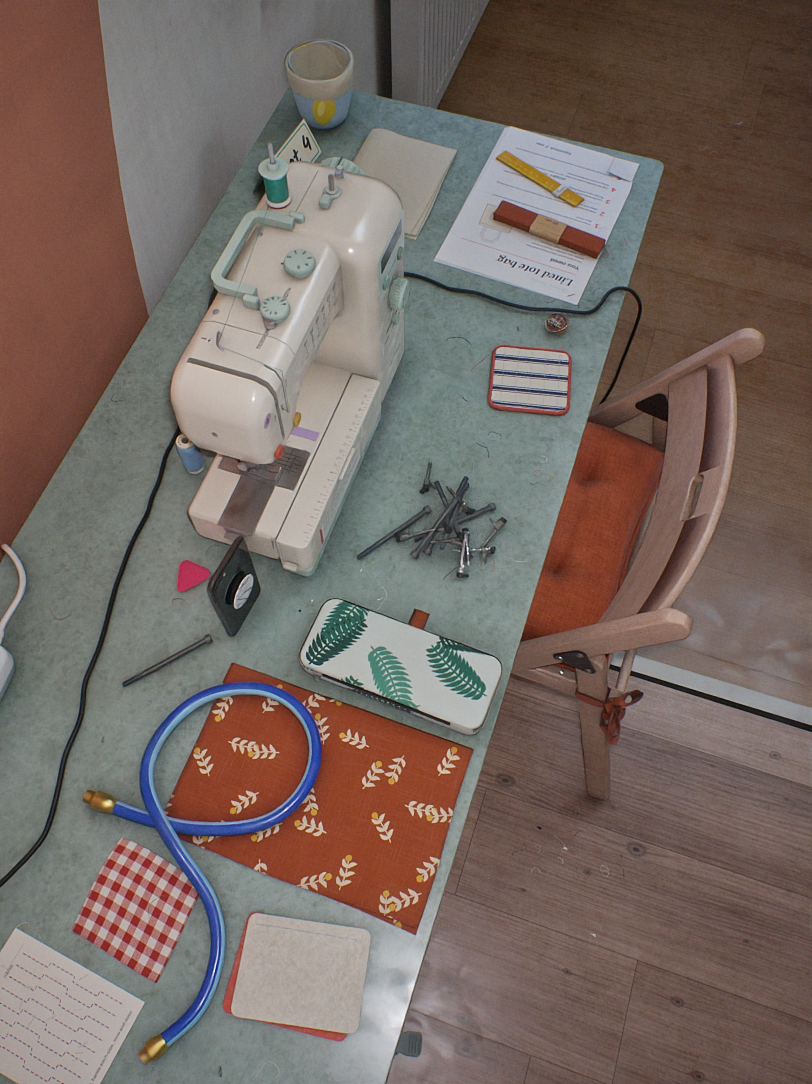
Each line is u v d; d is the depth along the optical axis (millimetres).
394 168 1388
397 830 945
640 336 2189
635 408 1392
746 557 1919
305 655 1001
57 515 1117
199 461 1126
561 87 2601
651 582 1128
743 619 1855
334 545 1099
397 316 1083
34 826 948
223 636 1045
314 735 976
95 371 1343
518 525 1112
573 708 1769
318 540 1038
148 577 1079
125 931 902
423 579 1078
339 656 998
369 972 886
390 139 1408
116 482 1138
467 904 1607
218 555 1092
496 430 1175
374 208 962
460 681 985
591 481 1370
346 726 994
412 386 1207
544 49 2678
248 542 1035
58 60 1070
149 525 1111
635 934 1585
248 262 927
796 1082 1484
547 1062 1496
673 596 1071
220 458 1051
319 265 928
